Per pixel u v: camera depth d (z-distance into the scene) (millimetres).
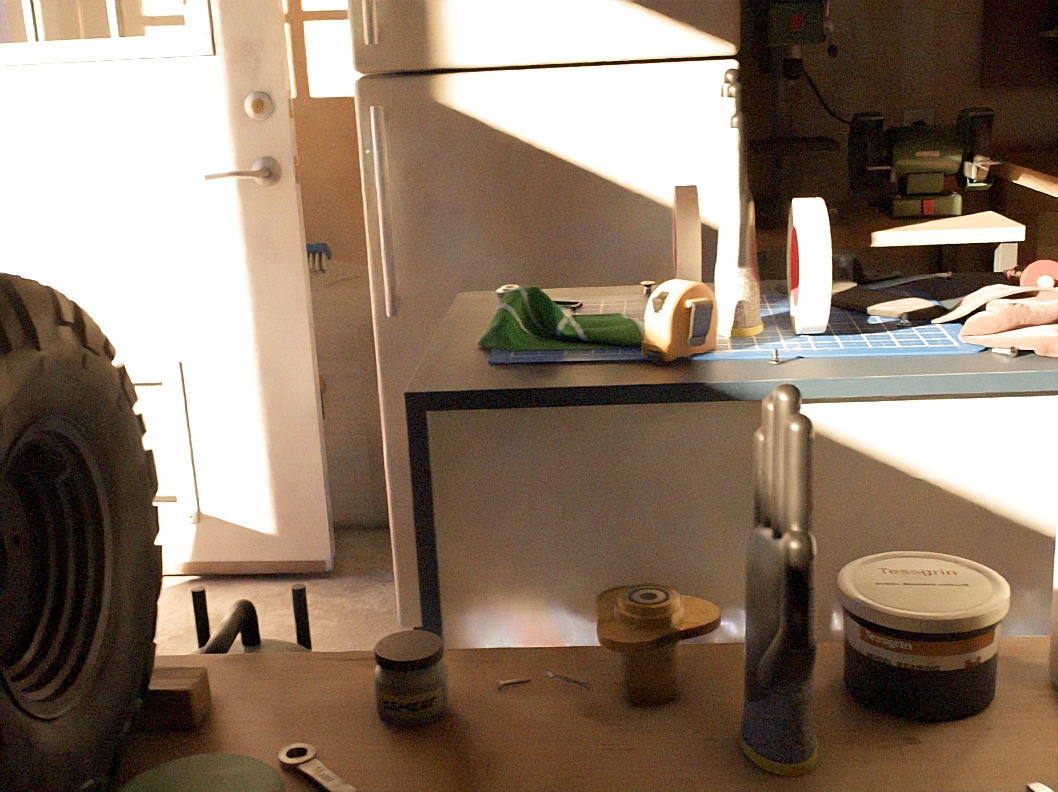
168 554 3046
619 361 1168
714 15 2258
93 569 832
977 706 868
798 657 755
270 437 2944
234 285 2854
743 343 1204
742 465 1118
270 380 2907
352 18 2291
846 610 894
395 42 2298
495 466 1130
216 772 642
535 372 1147
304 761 842
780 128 2866
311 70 3043
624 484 1128
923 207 2721
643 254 2377
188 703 895
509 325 1239
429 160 2351
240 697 945
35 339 712
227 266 2844
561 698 920
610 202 2355
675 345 1149
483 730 883
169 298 2875
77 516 826
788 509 762
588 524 1140
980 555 1129
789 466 755
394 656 886
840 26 2957
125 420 840
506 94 2312
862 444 1108
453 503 1141
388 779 829
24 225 2858
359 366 3232
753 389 1087
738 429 1110
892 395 1083
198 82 2740
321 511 2983
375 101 2327
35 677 769
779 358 1134
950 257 3036
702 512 1132
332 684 957
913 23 2947
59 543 824
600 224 2366
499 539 1148
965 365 1098
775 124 2870
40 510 812
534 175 2348
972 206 2868
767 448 795
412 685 883
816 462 1114
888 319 1272
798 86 2997
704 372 1118
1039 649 956
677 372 1123
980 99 2984
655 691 901
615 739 863
